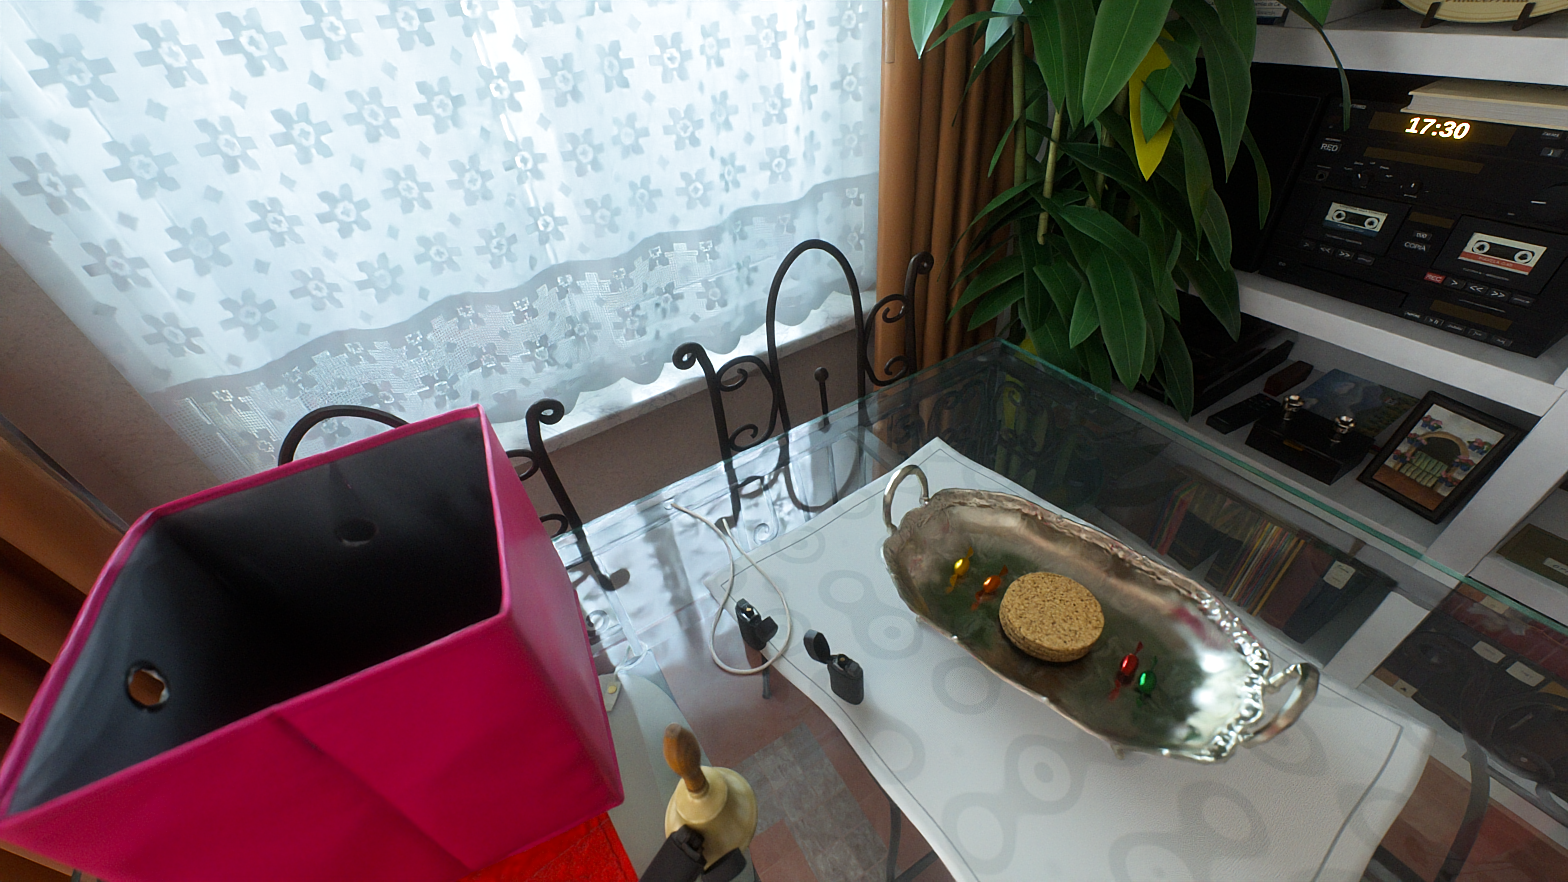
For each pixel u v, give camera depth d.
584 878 0.515
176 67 0.645
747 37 0.895
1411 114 0.846
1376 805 0.498
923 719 0.589
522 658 0.408
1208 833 0.496
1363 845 0.479
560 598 0.612
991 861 0.496
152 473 0.834
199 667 0.503
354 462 0.560
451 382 0.932
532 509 0.616
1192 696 0.546
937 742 0.572
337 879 0.448
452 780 0.445
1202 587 0.583
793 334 1.209
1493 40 0.754
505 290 0.890
